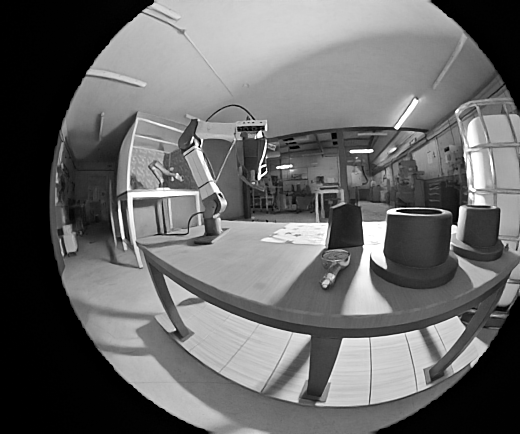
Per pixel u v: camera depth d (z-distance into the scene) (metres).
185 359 0.289
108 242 1.318
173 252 0.302
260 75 1.729
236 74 1.609
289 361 0.352
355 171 5.603
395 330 0.124
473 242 0.136
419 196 3.649
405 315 0.105
